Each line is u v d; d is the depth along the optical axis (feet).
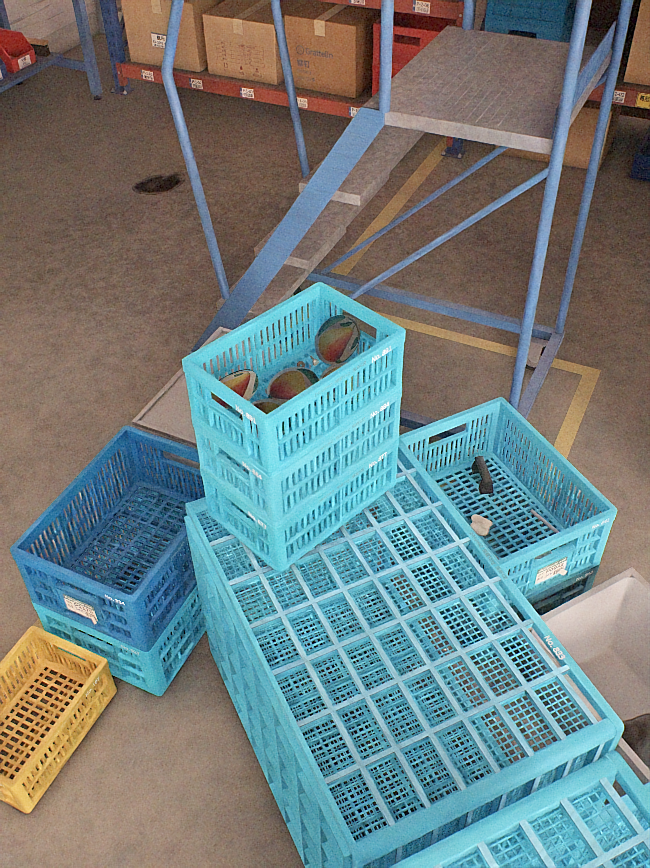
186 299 9.601
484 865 3.285
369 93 12.430
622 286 9.596
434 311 8.610
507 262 9.995
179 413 6.594
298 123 7.955
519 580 5.739
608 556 6.892
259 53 12.508
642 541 6.994
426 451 6.497
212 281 9.847
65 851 5.337
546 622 5.631
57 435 8.055
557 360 8.680
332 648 4.495
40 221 10.916
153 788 5.613
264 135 12.557
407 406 8.237
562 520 6.349
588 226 10.532
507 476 6.822
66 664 6.194
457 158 11.894
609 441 7.833
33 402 8.401
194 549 5.379
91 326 9.277
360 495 5.082
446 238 6.075
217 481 4.803
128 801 5.555
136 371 8.709
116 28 13.148
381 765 5.691
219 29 12.546
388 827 3.829
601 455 7.708
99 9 15.527
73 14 15.087
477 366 8.645
